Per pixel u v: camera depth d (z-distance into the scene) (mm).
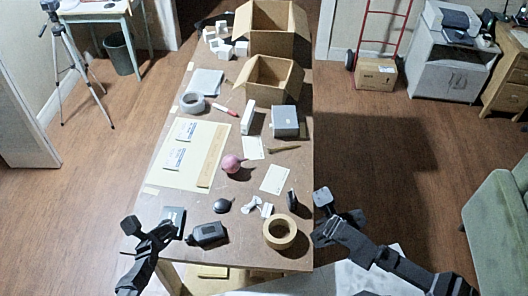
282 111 1452
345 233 751
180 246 1096
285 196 1244
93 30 2983
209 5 3971
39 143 2093
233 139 1412
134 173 2326
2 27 1943
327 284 1127
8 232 1951
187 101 1547
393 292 1113
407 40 3087
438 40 2517
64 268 1843
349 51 3078
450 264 1985
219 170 1306
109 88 2907
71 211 2096
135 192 2226
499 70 2610
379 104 2918
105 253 1931
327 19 2977
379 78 2924
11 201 2103
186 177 1275
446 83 2802
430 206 2261
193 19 3734
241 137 1421
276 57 1582
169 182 1256
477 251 1793
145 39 3230
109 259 1909
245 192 1247
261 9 1841
